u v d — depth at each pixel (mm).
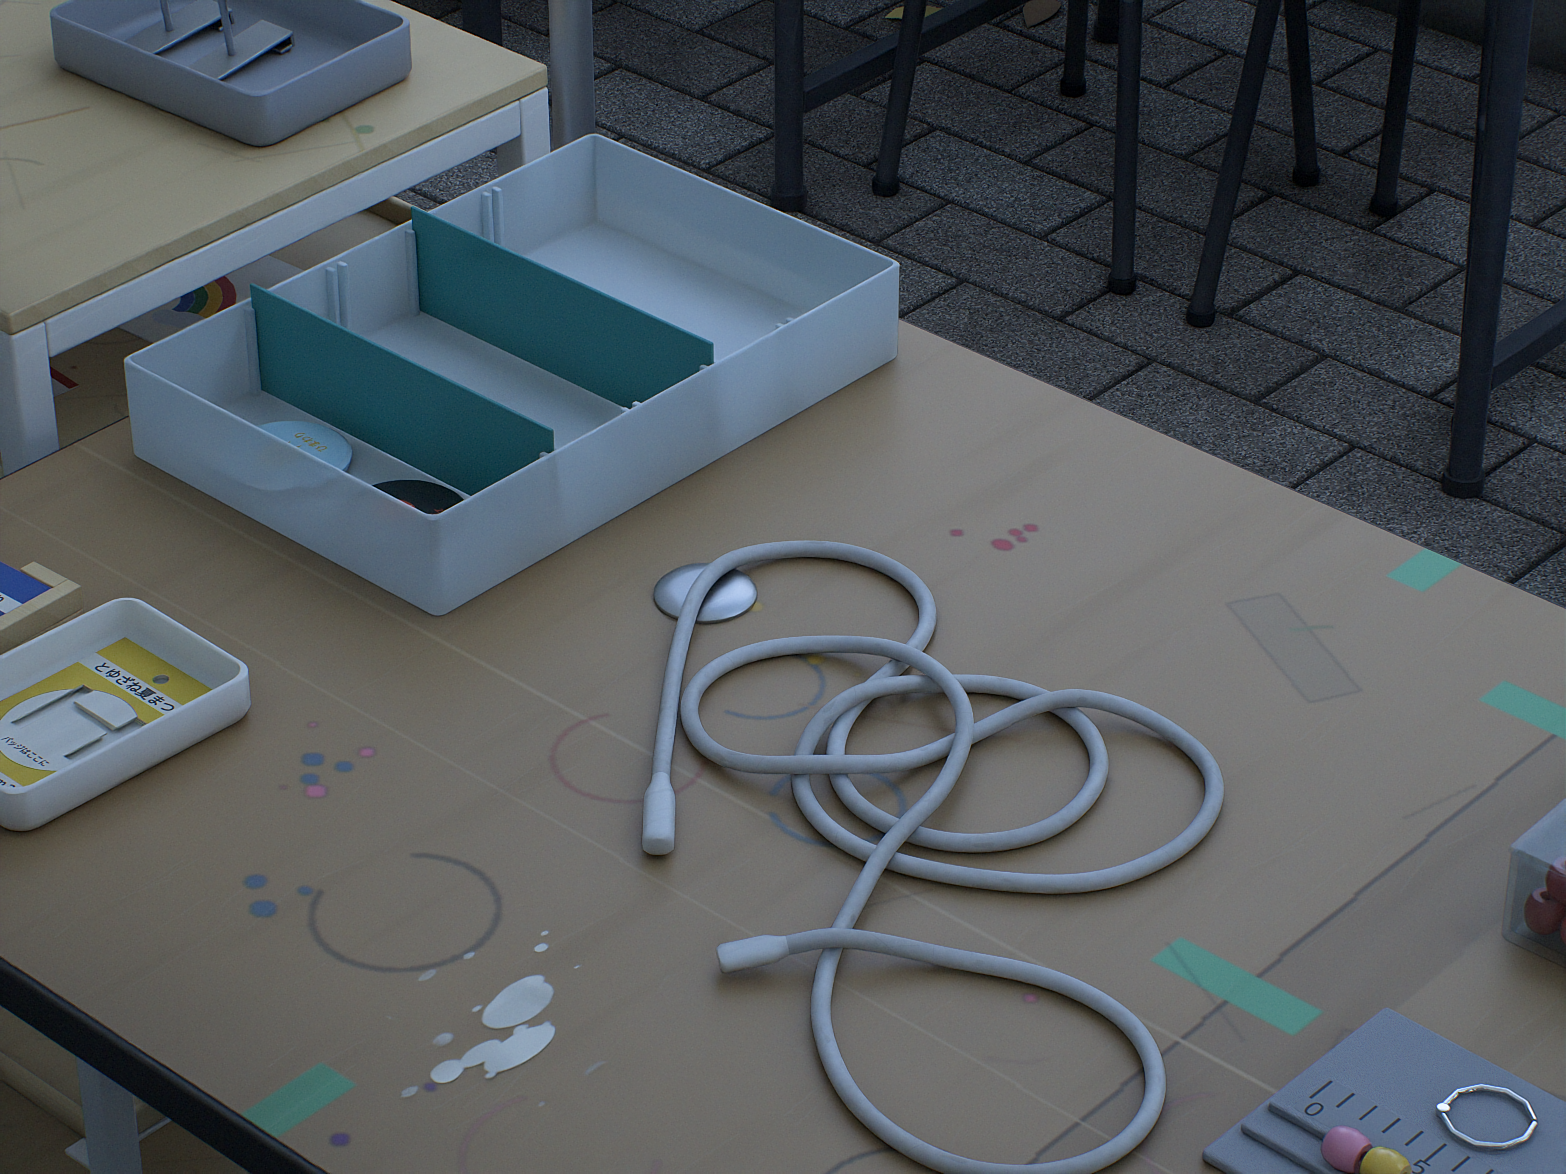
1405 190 3524
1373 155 3579
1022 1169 1397
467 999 1487
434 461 1779
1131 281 3363
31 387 1818
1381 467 3138
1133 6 3260
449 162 1973
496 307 1869
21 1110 2266
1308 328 3320
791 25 3398
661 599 1704
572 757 1614
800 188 3488
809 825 1576
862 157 3579
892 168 3503
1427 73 3717
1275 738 1625
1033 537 1751
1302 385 3243
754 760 1594
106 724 1626
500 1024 1474
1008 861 1557
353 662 1671
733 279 1936
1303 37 3453
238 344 1831
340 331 1787
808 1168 1409
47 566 1733
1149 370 3263
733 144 3599
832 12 3828
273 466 1733
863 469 1798
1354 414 3205
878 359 1868
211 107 1929
